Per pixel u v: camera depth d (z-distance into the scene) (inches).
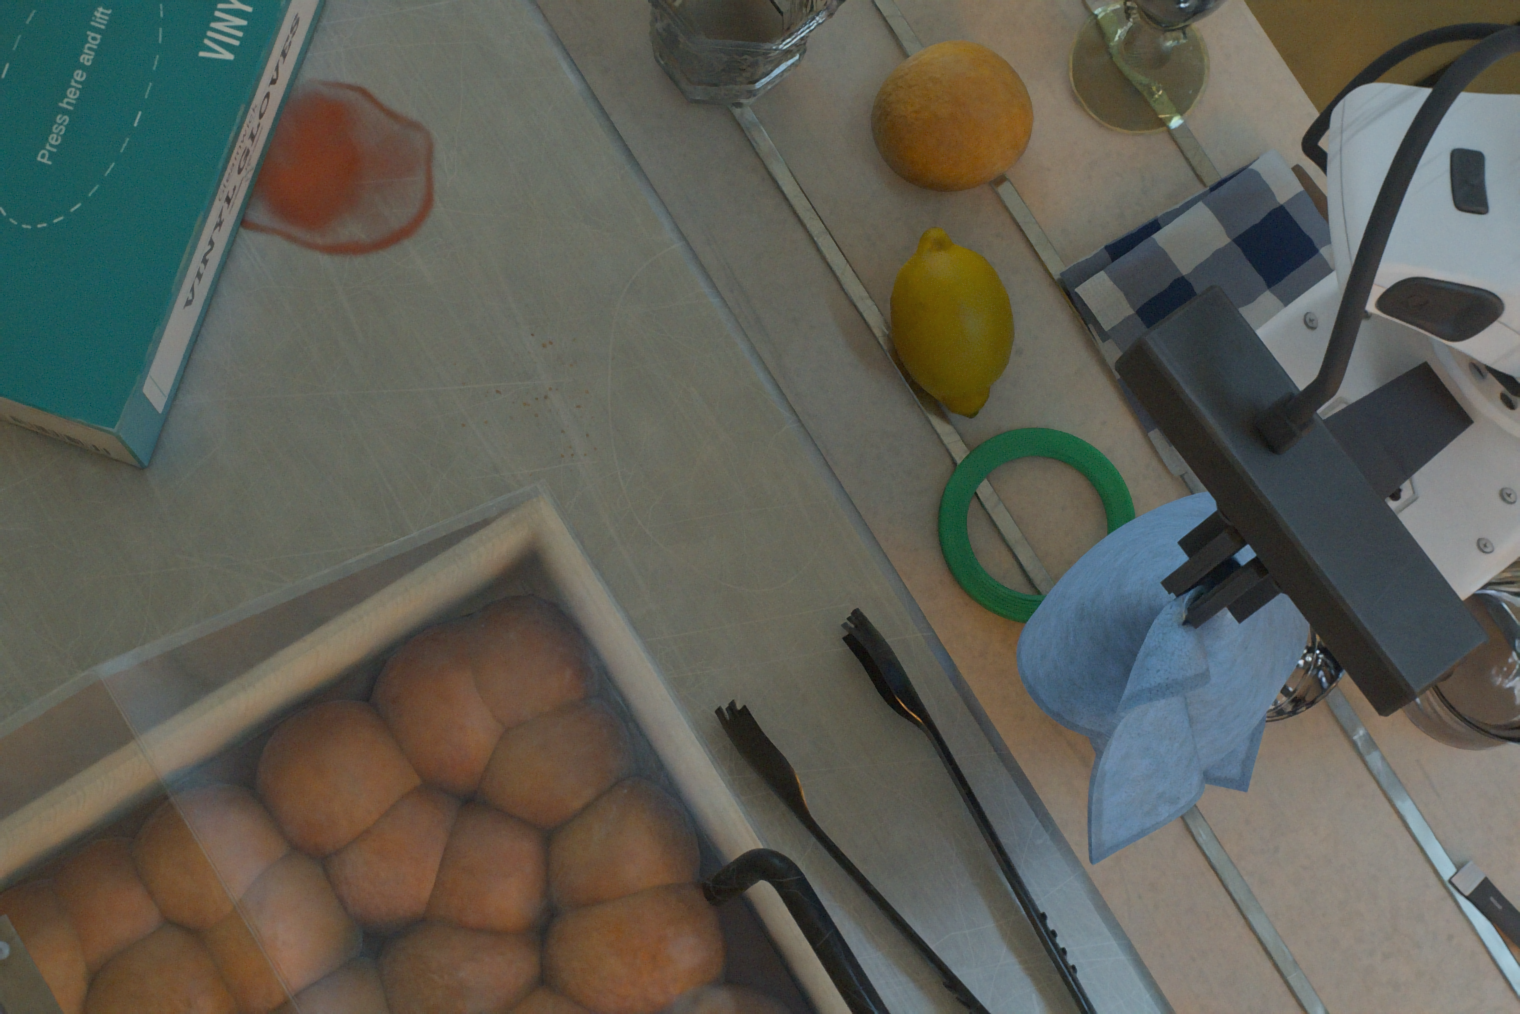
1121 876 54.77
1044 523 55.69
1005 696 55.22
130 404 50.57
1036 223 56.41
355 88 54.19
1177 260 55.87
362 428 53.32
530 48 54.36
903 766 52.57
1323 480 37.53
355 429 53.32
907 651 52.86
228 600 52.86
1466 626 37.36
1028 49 56.99
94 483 53.13
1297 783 55.05
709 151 56.64
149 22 51.49
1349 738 55.12
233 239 53.71
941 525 55.28
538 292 53.71
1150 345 37.59
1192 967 54.55
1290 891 54.76
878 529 55.64
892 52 56.95
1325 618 37.68
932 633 52.99
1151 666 44.11
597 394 53.46
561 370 53.51
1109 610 47.14
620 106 56.74
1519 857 54.90
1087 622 48.02
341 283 53.70
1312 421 36.92
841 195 56.54
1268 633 48.83
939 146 55.09
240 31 51.48
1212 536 43.78
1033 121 56.79
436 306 53.66
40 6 51.50
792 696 52.72
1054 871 52.33
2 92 51.28
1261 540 37.89
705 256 56.34
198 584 52.89
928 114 55.00
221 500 53.11
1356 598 37.21
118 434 50.50
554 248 53.83
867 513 55.68
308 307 53.63
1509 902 54.57
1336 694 55.19
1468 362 38.60
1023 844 52.40
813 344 56.13
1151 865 54.80
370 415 53.36
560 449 53.31
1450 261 36.60
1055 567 55.57
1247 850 54.86
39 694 52.59
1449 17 91.53
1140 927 54.64
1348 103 37.76
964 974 52.06
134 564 52.93
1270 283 55.94
